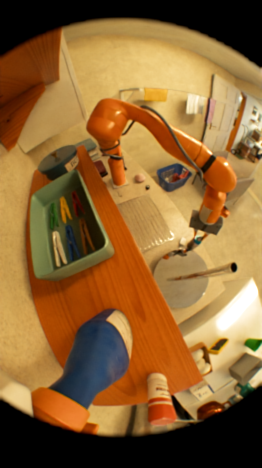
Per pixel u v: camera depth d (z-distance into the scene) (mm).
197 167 209
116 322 110
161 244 619
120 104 171
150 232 657
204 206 318
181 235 623
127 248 210
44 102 214
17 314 123
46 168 287
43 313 168
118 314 138
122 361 65
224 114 972
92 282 190
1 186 198
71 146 327
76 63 293
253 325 235
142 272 188
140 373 100
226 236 1411
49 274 150
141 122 209
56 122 311
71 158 299
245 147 1928
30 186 358
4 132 169
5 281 138
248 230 1359
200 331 339
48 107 240
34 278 203
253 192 1543
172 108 1009
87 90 619
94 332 80
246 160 2194
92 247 204
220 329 311
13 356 52
